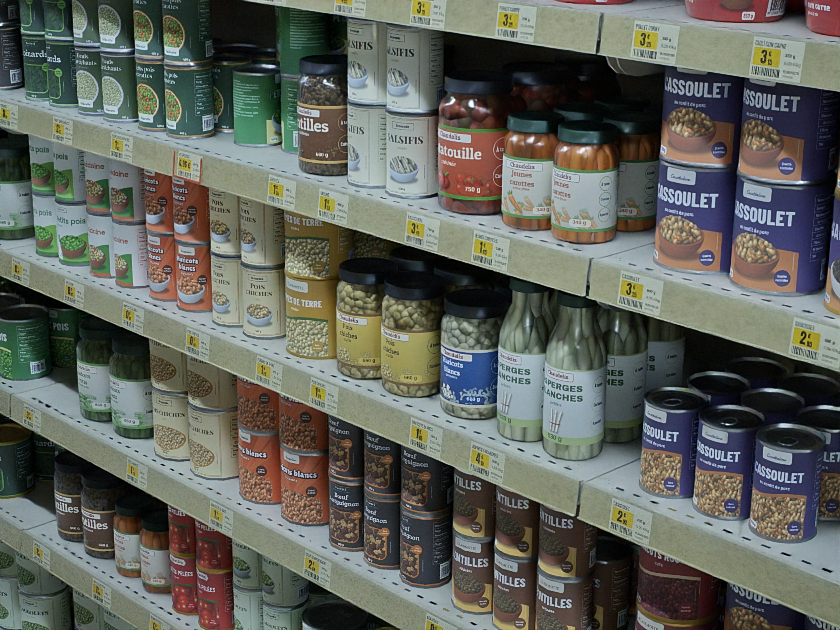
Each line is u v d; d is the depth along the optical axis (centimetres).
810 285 162.0
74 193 259.9
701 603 181.1
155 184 240.2
